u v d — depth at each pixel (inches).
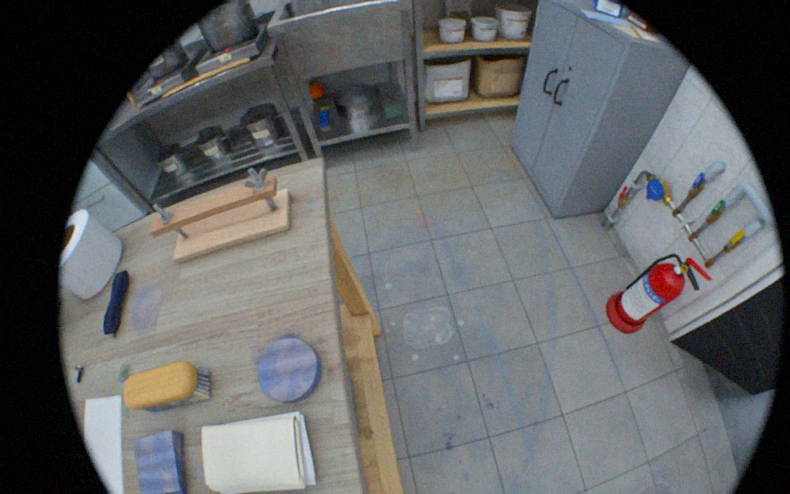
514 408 42.46
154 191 58.37
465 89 63.74
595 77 32.59
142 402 11.62
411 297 50.59
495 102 66.44
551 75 41.57
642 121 35.78
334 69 44.24
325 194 19.36
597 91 33.41
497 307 49.22
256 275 16.54
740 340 33.67
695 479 35.13
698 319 40.32
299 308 15.53
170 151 55.16
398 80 69.19
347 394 13.91
